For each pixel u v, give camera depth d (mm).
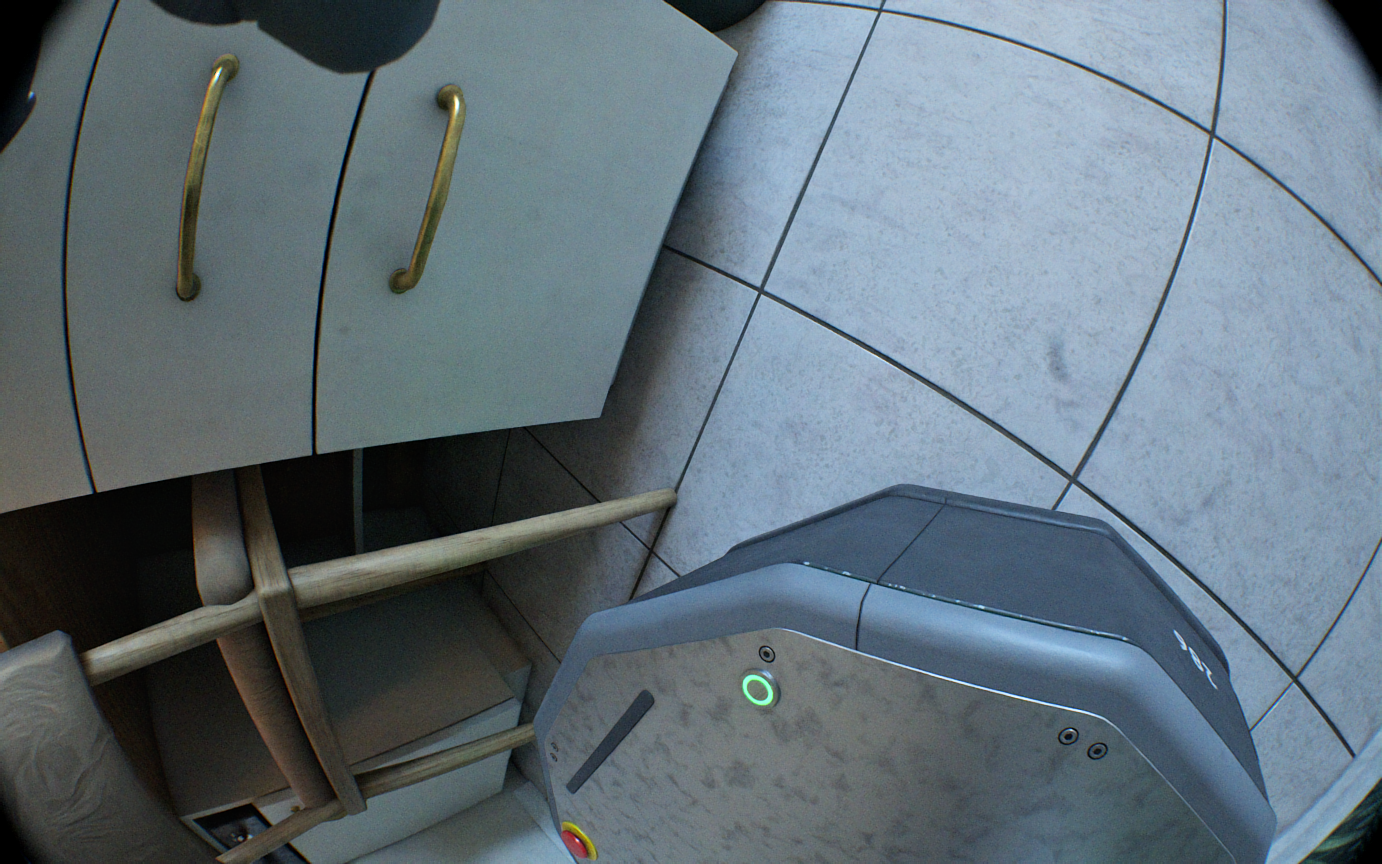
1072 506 327
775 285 469
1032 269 322
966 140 330
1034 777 139
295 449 293
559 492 721
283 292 234
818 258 437
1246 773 82
